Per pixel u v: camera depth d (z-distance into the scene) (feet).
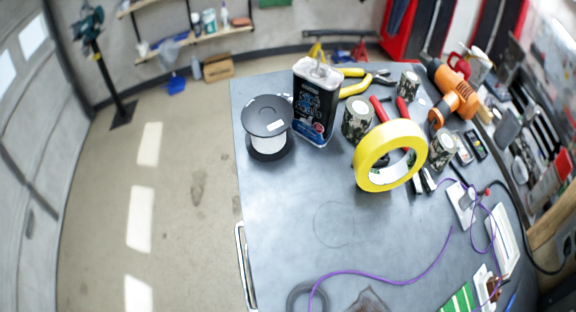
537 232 0.580
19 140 1.687
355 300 0.733
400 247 0.847
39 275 1.696
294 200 0.994
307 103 1.031
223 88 6.291
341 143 1.188
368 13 6.811
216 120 5.511
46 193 2.826
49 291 1.894
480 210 0.903
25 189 1.834
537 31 3.060
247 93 1.426
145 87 6.459
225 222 3.976
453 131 1.230
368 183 0.942
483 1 6.051
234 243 3.750
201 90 6.276
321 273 0.805
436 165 1.058
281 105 1.097
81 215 3.640
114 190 4.194
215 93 6.162
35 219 2.120
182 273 3.338
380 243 0.866
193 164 4.718
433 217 0.916
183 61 6.408
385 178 0.980
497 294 0.513
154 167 4.641
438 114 1.205
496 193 0.956
